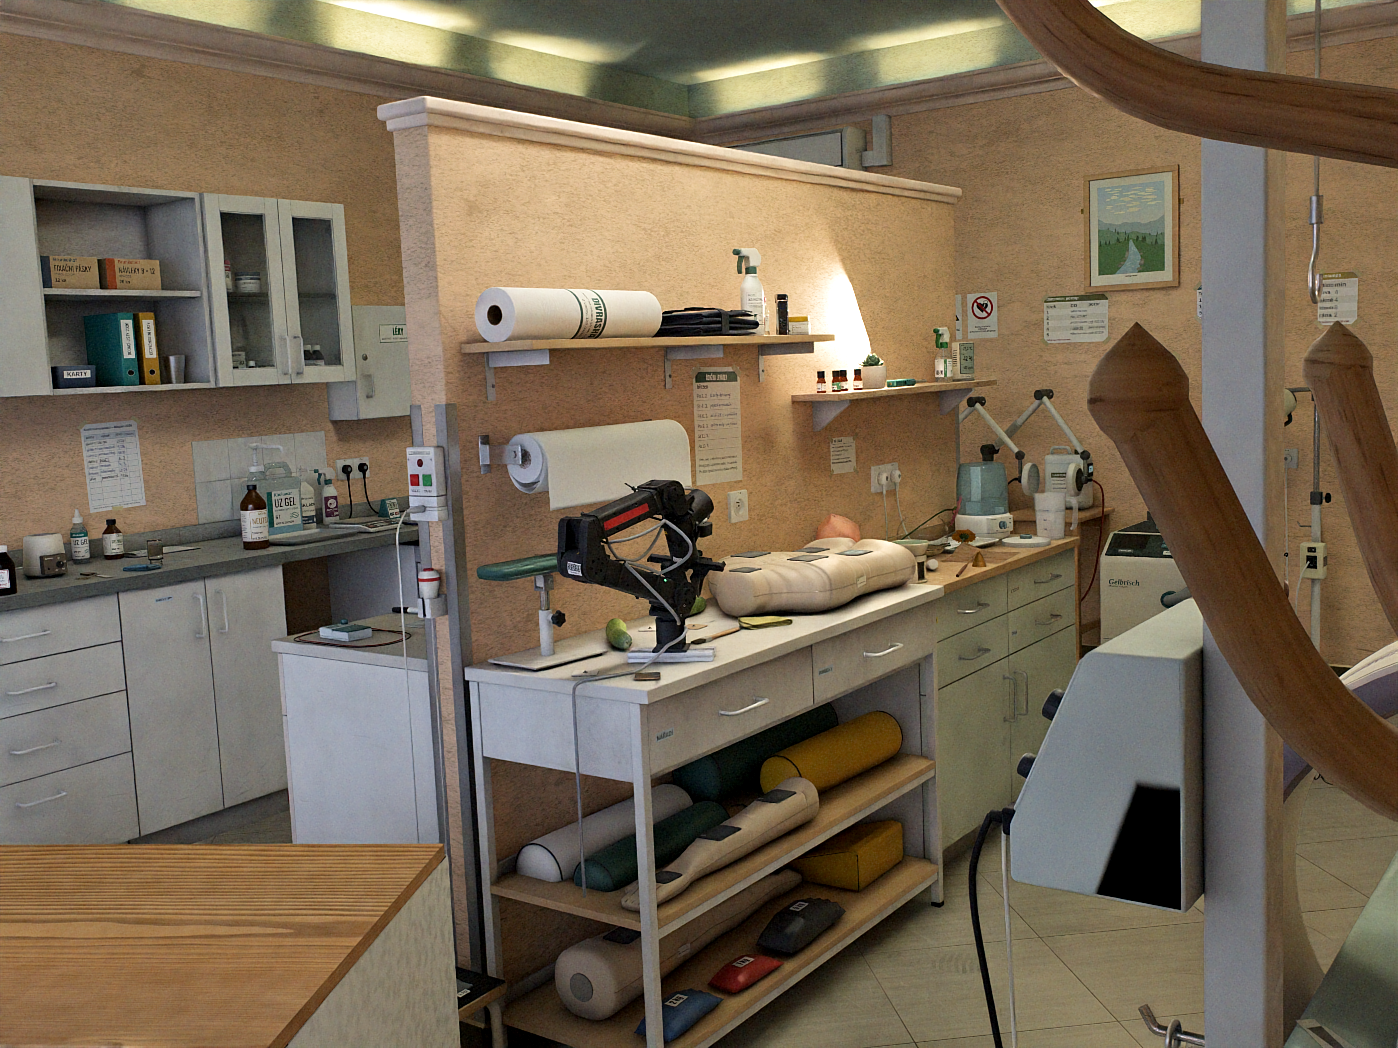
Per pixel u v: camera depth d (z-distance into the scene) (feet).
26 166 14.773
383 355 18.035
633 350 10.816
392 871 6.293
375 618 11.462
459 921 9.732
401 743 9.972
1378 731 0.858
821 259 13.071
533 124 9.719
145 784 13.996
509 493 9.736
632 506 8.914
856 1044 9.770
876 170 22.301
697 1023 9.361
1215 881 3.767
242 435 17.051
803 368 12.868
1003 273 21.262
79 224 15.224
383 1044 5.760
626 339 9.693
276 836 14.811
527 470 9.430
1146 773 3.692
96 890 6.227
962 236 21.579
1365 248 18.319
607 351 10.560
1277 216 3.574
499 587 9.684
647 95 23.324
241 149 16.919
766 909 11.247
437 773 9.678
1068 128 20.419
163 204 15.645
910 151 21.919
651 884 8.709
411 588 17.097
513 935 9.908
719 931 10.569
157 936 5.669
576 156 10.204
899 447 14.459
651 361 11.005
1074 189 20.473
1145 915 11.747
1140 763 3.698
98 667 13.546
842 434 13.490
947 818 12.607
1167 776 3.660
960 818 12.833
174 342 15.831
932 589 11.641
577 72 21.871
